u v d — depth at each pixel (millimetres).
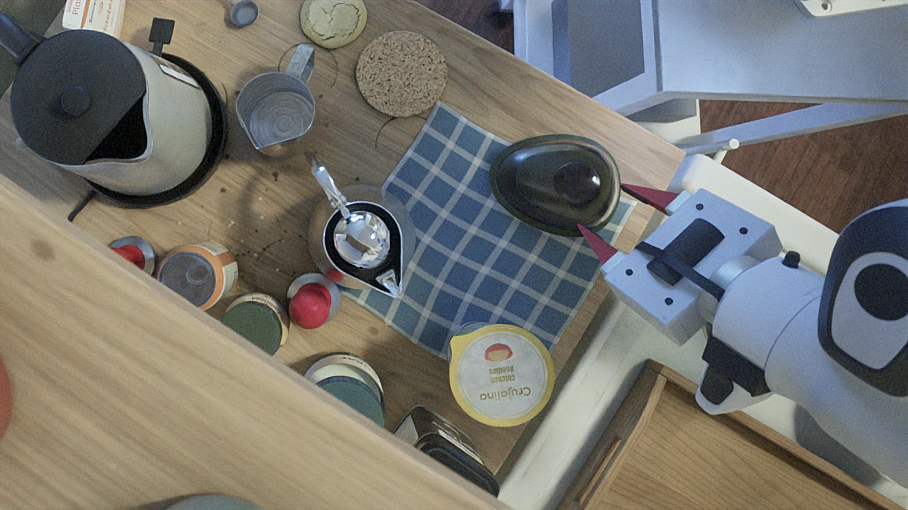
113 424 273
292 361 681
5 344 284
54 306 284
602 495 596
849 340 334
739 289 425
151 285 286
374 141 708
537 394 549
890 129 1415
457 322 667
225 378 271
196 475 266
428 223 686
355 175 705
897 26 689
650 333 660
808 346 374
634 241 659
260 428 266
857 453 344
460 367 560
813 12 695
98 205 733
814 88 691
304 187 709
